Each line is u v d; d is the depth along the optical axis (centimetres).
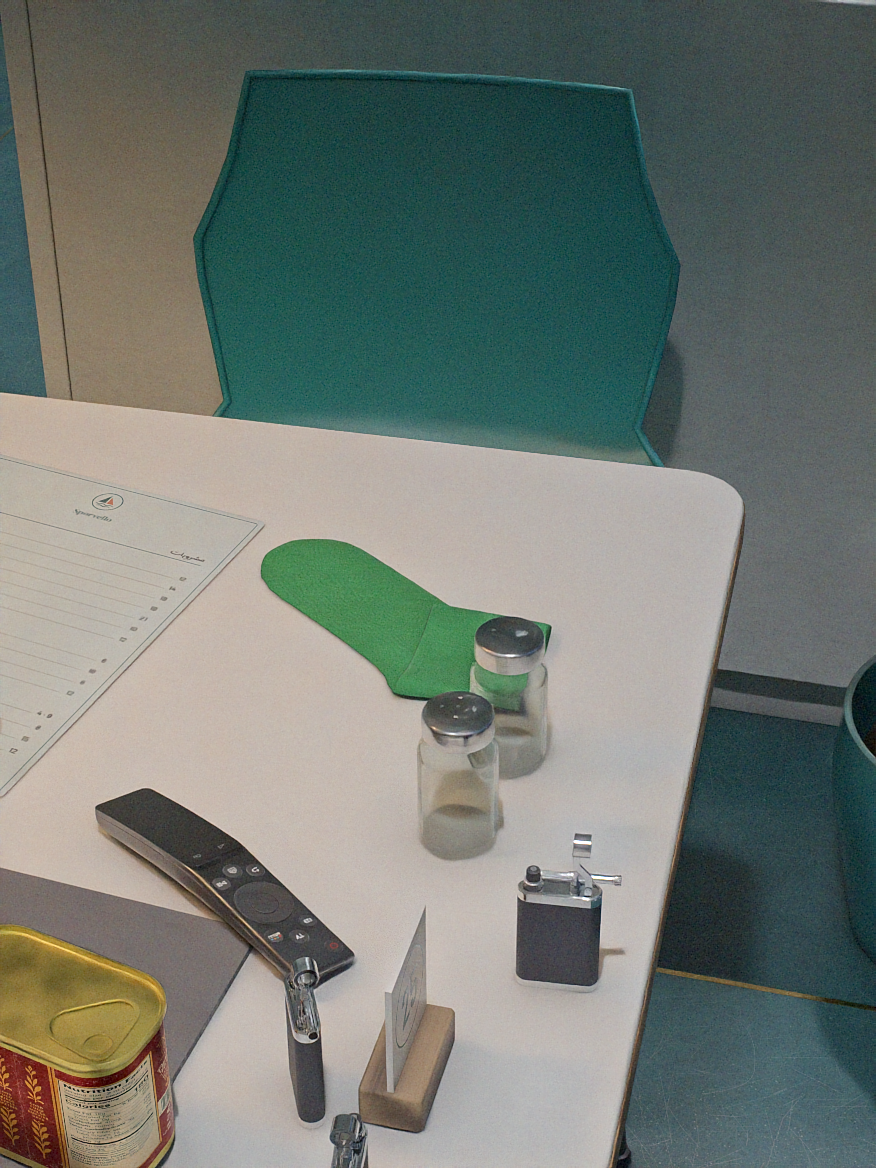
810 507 219.4
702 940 212.3
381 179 189.0
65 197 221.6
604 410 193.1
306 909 106.7
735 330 210.6
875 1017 203.7
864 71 193.2
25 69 214.7
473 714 108.2
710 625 128.7
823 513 219.4
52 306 229.5
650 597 131.1
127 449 145.6
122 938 106.6
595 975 103.6
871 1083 197.0
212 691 123.6
